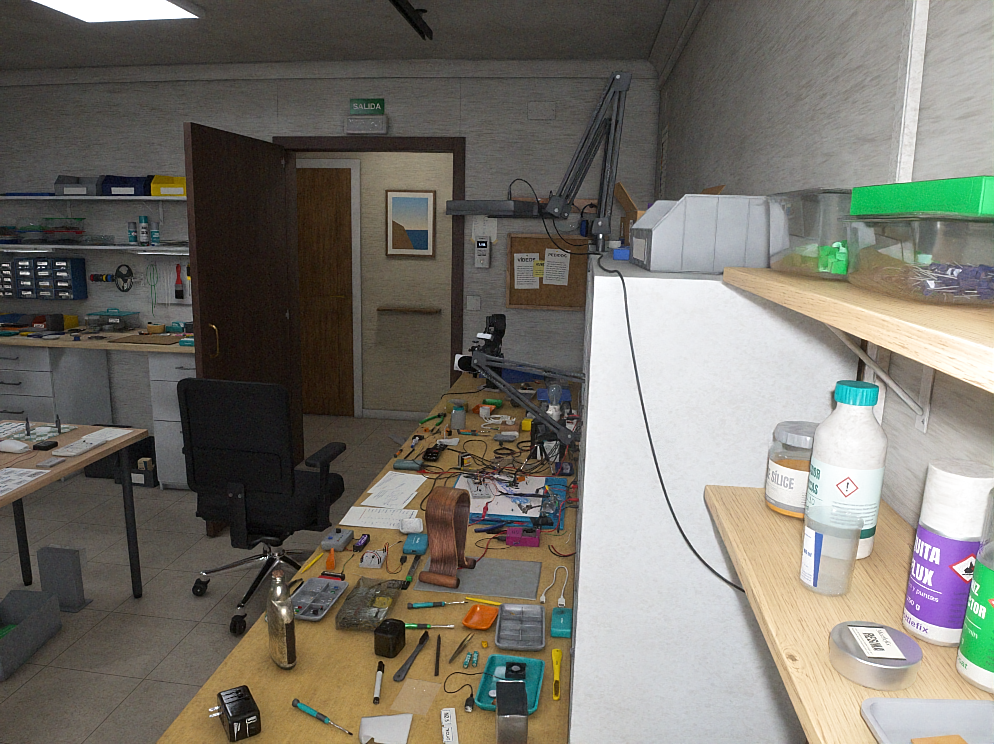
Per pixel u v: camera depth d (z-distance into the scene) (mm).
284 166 4386
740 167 1853
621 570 1082
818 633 591
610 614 1098
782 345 990
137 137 4513
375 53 4014
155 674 2582
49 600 2760
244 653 1472
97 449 2735
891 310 430
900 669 507
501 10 3145
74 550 2983
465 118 4259
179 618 2960
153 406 4241
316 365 6044
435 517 1742
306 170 5740
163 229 4612
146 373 4825
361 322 5953
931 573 566
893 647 531
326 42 3774
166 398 4220
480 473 2441
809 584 660
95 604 3037
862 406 708
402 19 3319
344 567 1861
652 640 1099
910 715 473
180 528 3830
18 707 2359
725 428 1022
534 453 2763
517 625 1587
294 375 4762
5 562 3369
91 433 2933
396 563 1892
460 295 4462
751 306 985
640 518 1062
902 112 845
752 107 1736
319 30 3532
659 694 1115
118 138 4529
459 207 1875
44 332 4370
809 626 601
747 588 685
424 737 1244
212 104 4417
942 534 557
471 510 2237
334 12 3217
